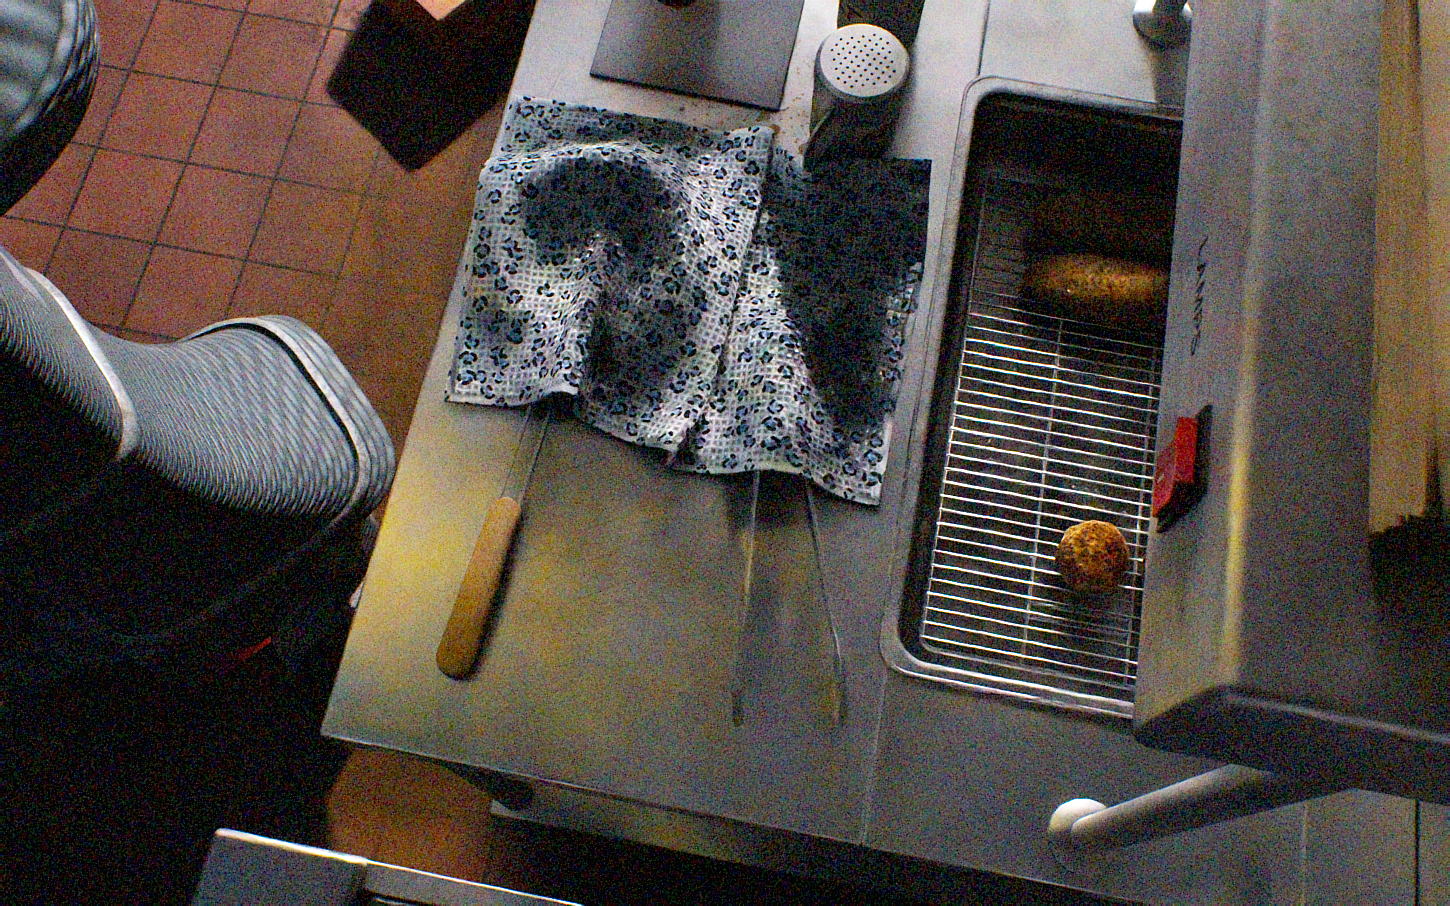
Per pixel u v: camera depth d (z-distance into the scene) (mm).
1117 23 1145
